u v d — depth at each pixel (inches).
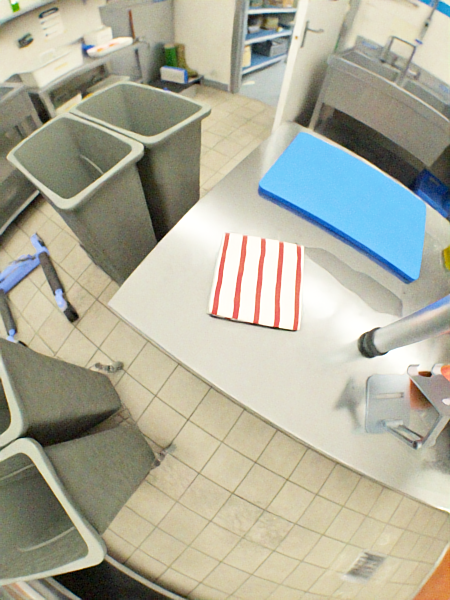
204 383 48.21
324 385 14.95
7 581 7.50
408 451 13.32
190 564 34.17
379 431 13.71
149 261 17.28
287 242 18.36
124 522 36.86
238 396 14.56
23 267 50.91
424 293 17.67
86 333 50.11
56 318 50.73
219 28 60.16
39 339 48.77
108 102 30.64
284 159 20.87
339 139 66.19
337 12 33.91
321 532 37.46
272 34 78.18
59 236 58.09
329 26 36.78
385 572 31.46
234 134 74.34
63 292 50.30
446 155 55.02
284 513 39.34
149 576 32.10
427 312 10.23
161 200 34.55
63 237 58.01
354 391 14.85
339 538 36.65
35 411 16.91
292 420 14.16
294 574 33.40
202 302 16.45
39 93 35.55
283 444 44.62
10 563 10.72
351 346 15.89
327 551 35.50
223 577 33.15
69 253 56.46
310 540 36.79
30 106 36.86
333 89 45.10
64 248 56.90
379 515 38.23
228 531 37.66
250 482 41.72
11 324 45.06
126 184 25.11
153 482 40.71
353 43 45.04
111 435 28.65
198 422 45.54
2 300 46.50
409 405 14.31
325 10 29.94
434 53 32.45
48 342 48.74
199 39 67.43
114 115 33.39
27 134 54.29
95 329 50.54
